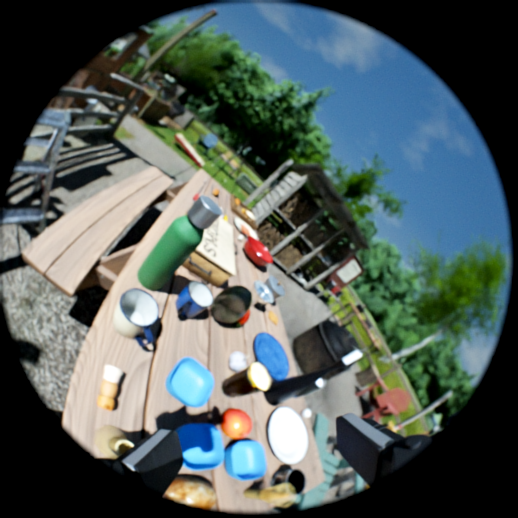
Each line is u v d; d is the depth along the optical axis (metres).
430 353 22.194
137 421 0.215
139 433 0.199
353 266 5.339
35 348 0.408
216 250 0.691
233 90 24.926
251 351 0.607
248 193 9.055
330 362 1.967
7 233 0.453
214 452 0.247
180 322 0.470
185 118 7.640
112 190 0.976
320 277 4.624
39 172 0.444
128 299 0.352
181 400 0.291
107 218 0.827
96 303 0.881
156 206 2.086
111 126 1.826
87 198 1.233
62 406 0.356
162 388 0.306
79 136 1.441
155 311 0.358
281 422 0.447
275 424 0.427
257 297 0.779
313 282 4.701
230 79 23.264
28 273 0.547
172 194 1.712
